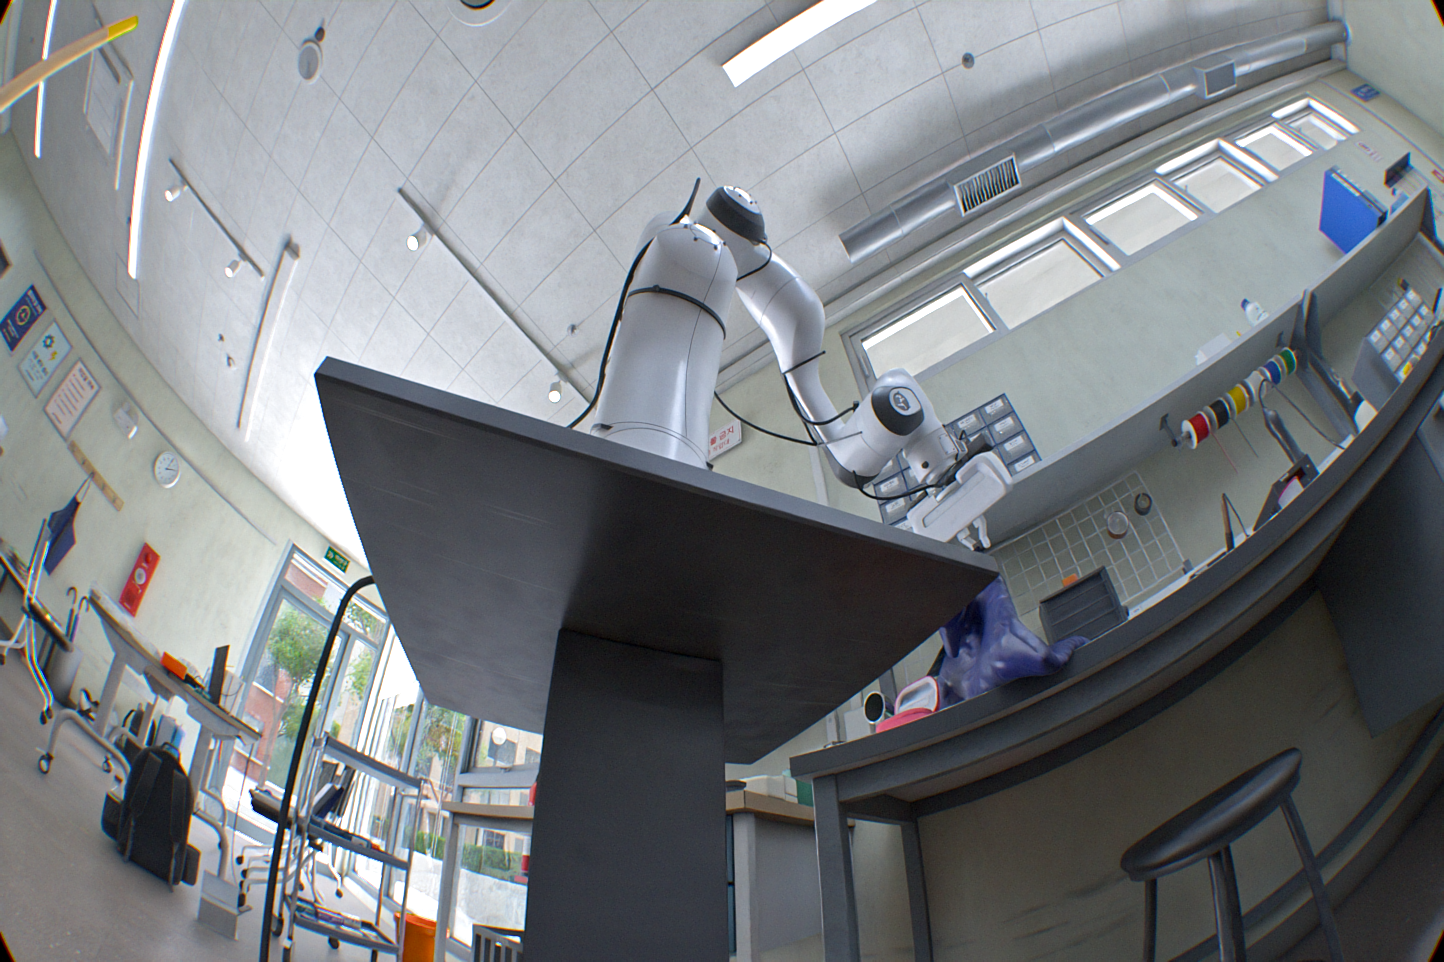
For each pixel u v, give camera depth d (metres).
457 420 0.147
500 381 2.634
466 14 1.318
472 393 2.678
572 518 0.182
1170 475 0.937
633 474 0.166
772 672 0.283
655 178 1.934
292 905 0.761
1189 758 0.605
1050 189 1.713
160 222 1.348
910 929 0.825
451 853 1.093
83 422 1.233
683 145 1.839
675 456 0.348
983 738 0.522
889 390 0.711
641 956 0.156
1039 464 1.019
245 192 1.523
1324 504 0.269
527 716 0.351
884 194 1.975
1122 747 0.743
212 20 0.764
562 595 0.220
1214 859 0.233
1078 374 1.292
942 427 0.747
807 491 1.809
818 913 0.822
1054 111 1.570
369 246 1.961
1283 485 0.455
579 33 1.470
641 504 0.177
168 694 1.245
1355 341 0.465
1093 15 1.184
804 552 0.199
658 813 0.202
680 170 1.915
